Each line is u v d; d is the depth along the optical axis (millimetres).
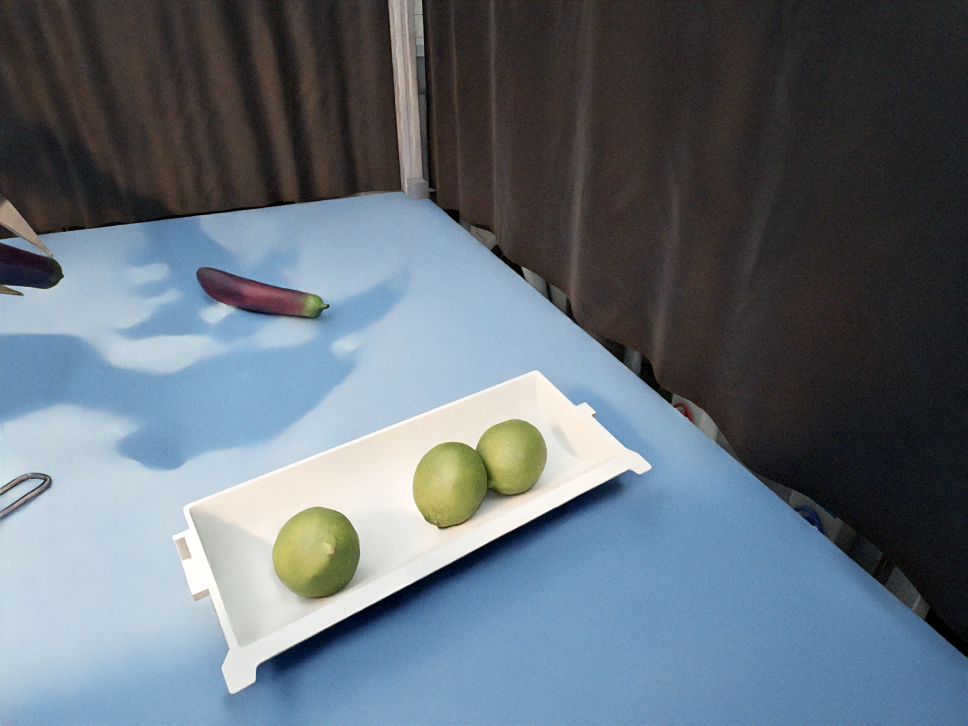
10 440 638
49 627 449
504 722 387
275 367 753
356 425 651
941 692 399
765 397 550
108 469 597
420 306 891
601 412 665
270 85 1220
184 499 560
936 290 414
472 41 1030
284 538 435
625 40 646
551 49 815
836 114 438
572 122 797
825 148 451
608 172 716
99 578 486
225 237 1151
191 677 415
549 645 431
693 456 601
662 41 611
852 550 955
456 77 1096
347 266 1023
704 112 565
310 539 427
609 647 429
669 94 619
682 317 651
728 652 425
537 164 910
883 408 470
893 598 460
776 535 514
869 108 419
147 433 644
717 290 610
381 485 535
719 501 548
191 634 443
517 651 428
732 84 534
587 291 803
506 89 931
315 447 621
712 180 577
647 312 738
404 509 534
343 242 1120
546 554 500
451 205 1278
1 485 580
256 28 1169
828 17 430
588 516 535
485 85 1035
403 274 991
